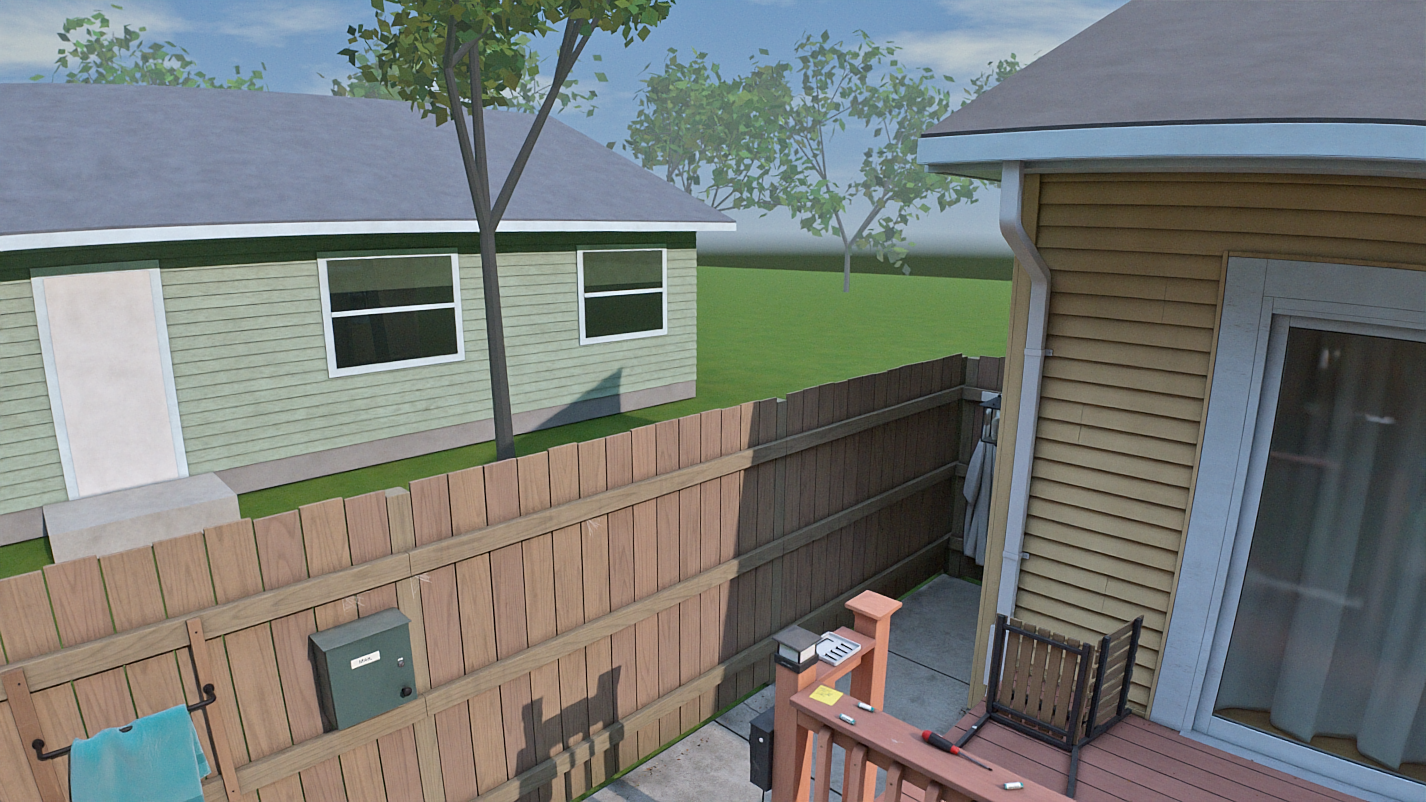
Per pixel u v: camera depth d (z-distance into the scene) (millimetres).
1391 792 2777
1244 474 3068
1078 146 2879
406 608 2803
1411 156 2108
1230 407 3068
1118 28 4408
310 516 2495
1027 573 3881
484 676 3056
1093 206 3355
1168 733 3399
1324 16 3539
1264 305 2913
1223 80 2959
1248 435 3034
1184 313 3155
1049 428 3673
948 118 3533
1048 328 3592
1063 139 2914
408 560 2734
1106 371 3438
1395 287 2562
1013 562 3852
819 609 4811
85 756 1938
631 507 3527
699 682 4046
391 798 2882
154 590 2179
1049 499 3739
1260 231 2881
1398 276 2548
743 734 4140
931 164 3394
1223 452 3115
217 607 2301
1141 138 2709
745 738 4111
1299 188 2760
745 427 4014
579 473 3277
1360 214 2623
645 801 3634
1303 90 2612
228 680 2378
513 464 3029
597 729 3620
